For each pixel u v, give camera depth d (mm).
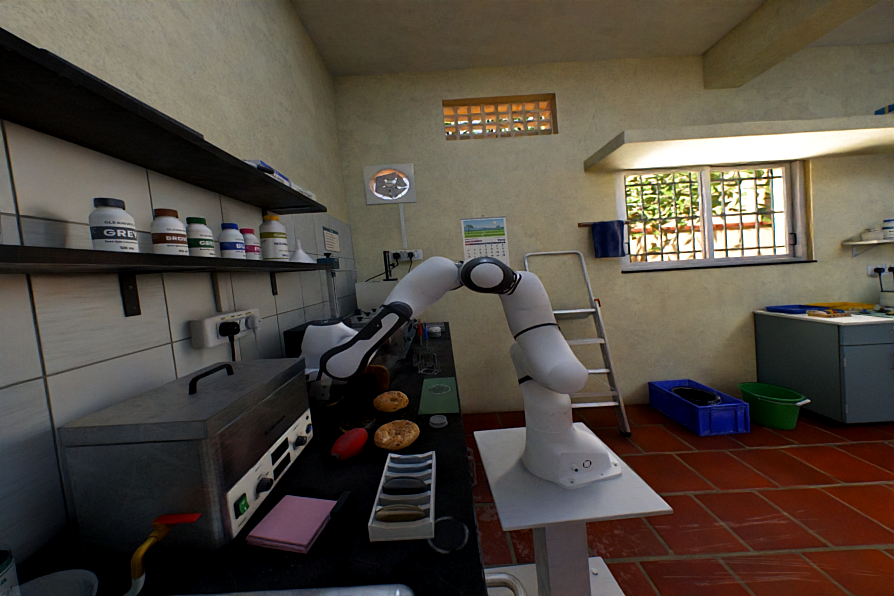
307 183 1397
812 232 2000
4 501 375
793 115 1960
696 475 1357
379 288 1670
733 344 2034
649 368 2044
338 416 739
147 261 408
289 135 1264
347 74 1942
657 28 1704
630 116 1963
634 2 1523
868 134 1610
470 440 1737
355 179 1986
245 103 976
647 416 1890
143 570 324
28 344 411
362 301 1674
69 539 417
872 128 1536
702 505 1194
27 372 407
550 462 678
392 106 1963
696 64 1946
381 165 1966
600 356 2040
